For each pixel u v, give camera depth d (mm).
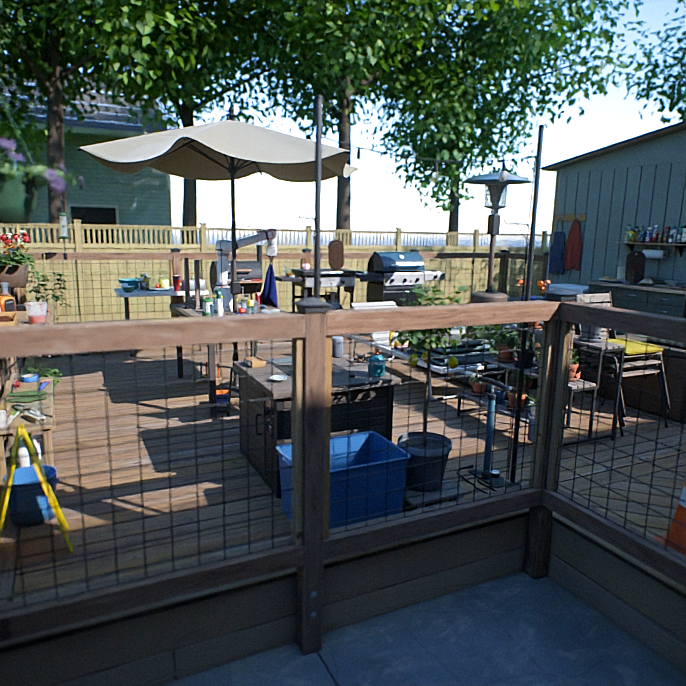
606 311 2604
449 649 2600
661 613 2563
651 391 4883
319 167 2315
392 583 2815
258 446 3466
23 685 2123
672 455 3994
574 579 3002
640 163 7291
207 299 4732
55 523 2919
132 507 3101
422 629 2727
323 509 2448
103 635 2222
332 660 2519
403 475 2951
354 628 2724
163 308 11809
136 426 4351
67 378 5661
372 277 7850
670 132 6885
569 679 2439
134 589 2146
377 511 2931
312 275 7447
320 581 2509
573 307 2770
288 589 2556
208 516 3021
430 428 4435
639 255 6942
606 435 4212
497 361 4690
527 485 3072
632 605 2695
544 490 3024
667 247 7045
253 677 2415
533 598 2975
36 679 2140
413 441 3260
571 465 3782
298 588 2543
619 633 2726
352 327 2350
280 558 2400
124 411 4694
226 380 5705
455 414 4789
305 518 2416
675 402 4697
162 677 2365
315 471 2396
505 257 9614
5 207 1928
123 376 5781
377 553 2735
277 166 5570
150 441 4053
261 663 2494
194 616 2378
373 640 2647
